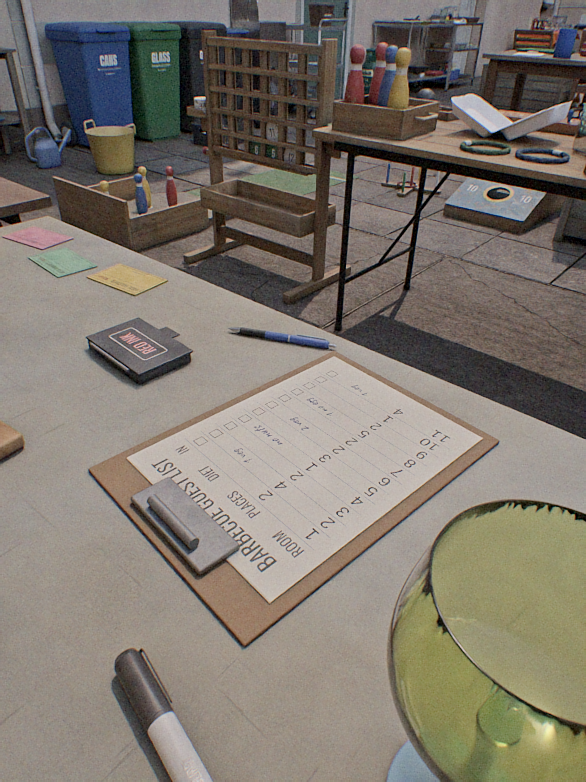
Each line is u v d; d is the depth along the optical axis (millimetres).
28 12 4312
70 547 433
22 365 643
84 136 4757
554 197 3502
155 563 423
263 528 446
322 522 452
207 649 368
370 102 1915
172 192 3319
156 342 662
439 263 2870
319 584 406
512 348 2177
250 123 2464
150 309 765
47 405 582
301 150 2308
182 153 4767
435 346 2176
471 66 10105
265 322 741
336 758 316
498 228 3341
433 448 530
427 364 2067
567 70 4355
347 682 352
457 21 8225
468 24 8359
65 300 782
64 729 326
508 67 4610
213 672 355
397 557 432
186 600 397
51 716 332
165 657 363
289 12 6369
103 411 575
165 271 872
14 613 386
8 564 419
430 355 2121
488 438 546
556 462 526
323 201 2372
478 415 583
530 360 2105
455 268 2820
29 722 329
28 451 523
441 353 2133
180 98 5306
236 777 308
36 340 690
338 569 417
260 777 308
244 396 595
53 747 318
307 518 455
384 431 550
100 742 321
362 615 390
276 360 664
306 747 321
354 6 7121
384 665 361
